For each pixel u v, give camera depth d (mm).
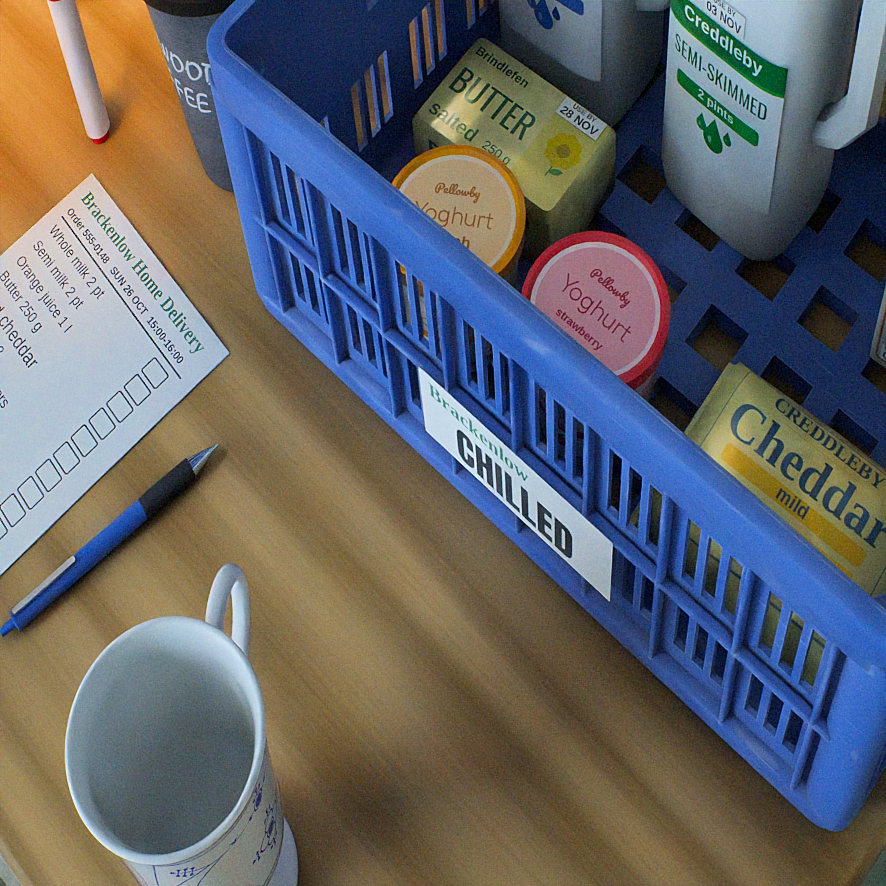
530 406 654
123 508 776
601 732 706
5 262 851
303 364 807
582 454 741
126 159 879
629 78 826
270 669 731
